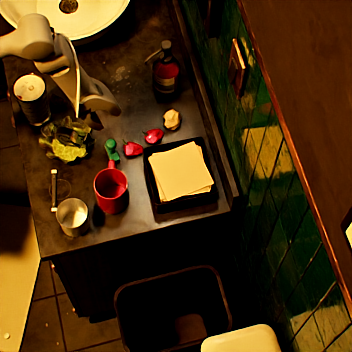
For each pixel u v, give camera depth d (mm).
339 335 1185
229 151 1717
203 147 1809
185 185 1740
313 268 1231
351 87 883
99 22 1964
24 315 2413
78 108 1575
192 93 1908
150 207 1772
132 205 1774
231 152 1697
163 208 1735
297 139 1150
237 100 1510
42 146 1816
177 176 1750
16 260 2492
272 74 1208
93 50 1962
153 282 2063
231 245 2000
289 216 1307
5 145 2690
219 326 2161
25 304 2428
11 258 2495
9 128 2720
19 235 2529
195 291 2240
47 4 2001
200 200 1742
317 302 1257
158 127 1865
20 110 1883
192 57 1848
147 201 1779
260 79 1296
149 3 2028
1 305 2427
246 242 1767
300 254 1292
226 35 1476
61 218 1736
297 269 1341
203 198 1735
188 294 2248
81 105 1583
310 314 1328
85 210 1726
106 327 2411
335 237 1075
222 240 1977
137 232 1745
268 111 1285
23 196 2605
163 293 2175
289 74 1115
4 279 2464
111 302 2250
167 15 2011
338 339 1184
